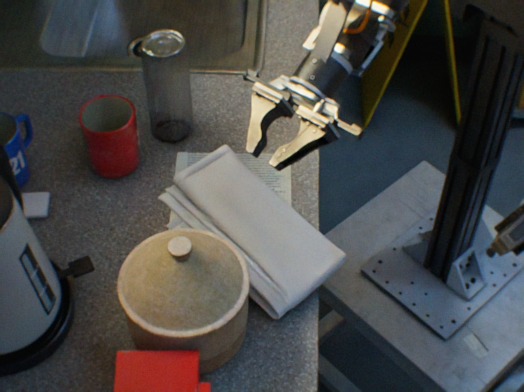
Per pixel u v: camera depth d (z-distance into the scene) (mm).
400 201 1736
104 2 1751
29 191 1176
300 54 1369
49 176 1194
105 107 1180
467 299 1556
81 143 1237
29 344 975
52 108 1288
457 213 1444
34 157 1219
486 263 1618
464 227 1456
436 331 1519
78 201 1163
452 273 1550
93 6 1719
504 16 1083
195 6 1738
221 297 924
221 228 1067
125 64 1351
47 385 975
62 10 1513
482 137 1303
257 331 1025
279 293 1026
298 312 1043
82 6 1640
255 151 971
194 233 982
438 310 1548
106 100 1171
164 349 937
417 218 1706
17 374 984
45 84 1325
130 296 934
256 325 1031
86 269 1036
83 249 1108
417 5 2217
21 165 1153
